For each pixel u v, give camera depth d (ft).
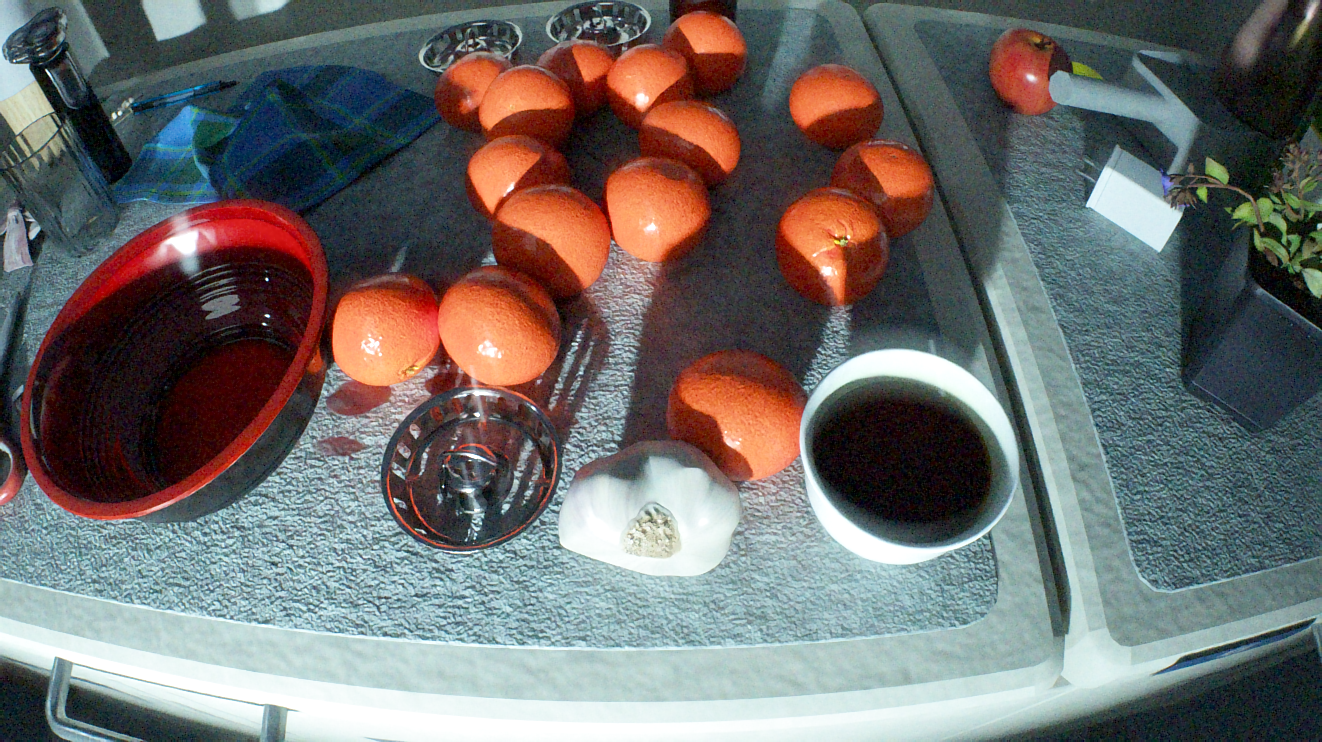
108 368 1.081
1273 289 0.861
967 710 0.918
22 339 1.270
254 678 0.887
